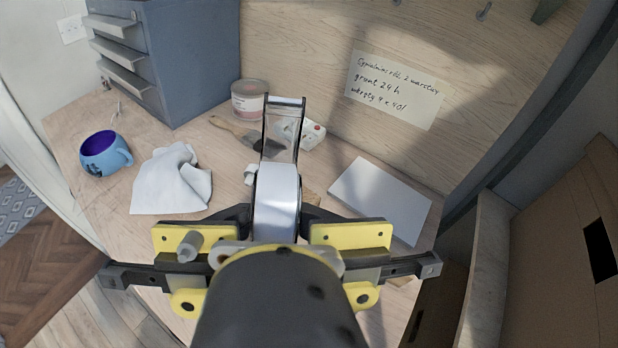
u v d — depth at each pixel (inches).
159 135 19.41
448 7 10.99
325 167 19.95
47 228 39.56
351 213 17.27
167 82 16.69
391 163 21.17
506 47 10.39
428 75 14.52
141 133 19.23
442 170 18.45
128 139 18.47
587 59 7.39
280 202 6.16
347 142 22.70
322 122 22.79
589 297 5.44
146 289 11.20
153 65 15.01
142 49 14.55
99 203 13.88
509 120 12.83
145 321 34.74
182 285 3.36
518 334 8.15
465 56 12.29
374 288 3.53
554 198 10.88
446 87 14.27
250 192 17.04
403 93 16.46
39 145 19.34
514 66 10.73
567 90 8.97
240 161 18.87
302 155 20.47
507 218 15.31
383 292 13.62
